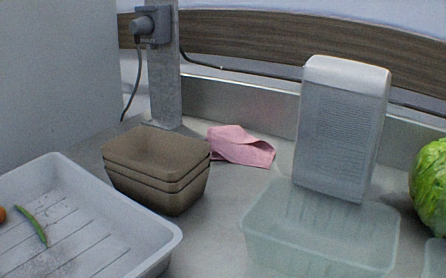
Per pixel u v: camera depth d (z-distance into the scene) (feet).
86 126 2.550
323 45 1.840
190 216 1.373
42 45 1.952
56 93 2.193
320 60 1.310
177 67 2.089
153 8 1.812
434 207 1.024
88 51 2.351
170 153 1.568
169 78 2.158
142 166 1.266
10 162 1.944
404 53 1.550
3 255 1.033
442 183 0.991
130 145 1.579
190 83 2.351
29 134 2.056
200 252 1.171
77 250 1.132
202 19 2.250
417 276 0.943
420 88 1.569
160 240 1.108
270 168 1.740
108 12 2.395
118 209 1.239
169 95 2.221
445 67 1.413
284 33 1.954
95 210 1.363
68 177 1.492
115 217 1.270
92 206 1.382
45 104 2.127
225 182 1.619
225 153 1.813
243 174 1.687
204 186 1.480
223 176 1.671
